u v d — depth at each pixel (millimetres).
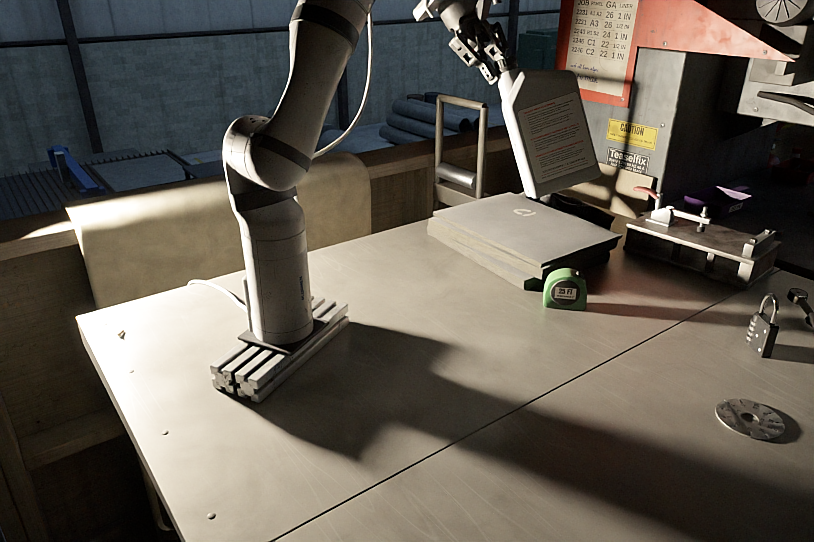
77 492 1647
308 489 737
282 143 796
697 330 1053
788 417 852
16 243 1242
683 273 1245
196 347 1012
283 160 803
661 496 726
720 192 1758
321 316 1033
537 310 1115
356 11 819
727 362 968
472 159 2063
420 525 689
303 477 754
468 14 1119
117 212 1338
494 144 1930
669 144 1661
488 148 1921
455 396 893
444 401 883
